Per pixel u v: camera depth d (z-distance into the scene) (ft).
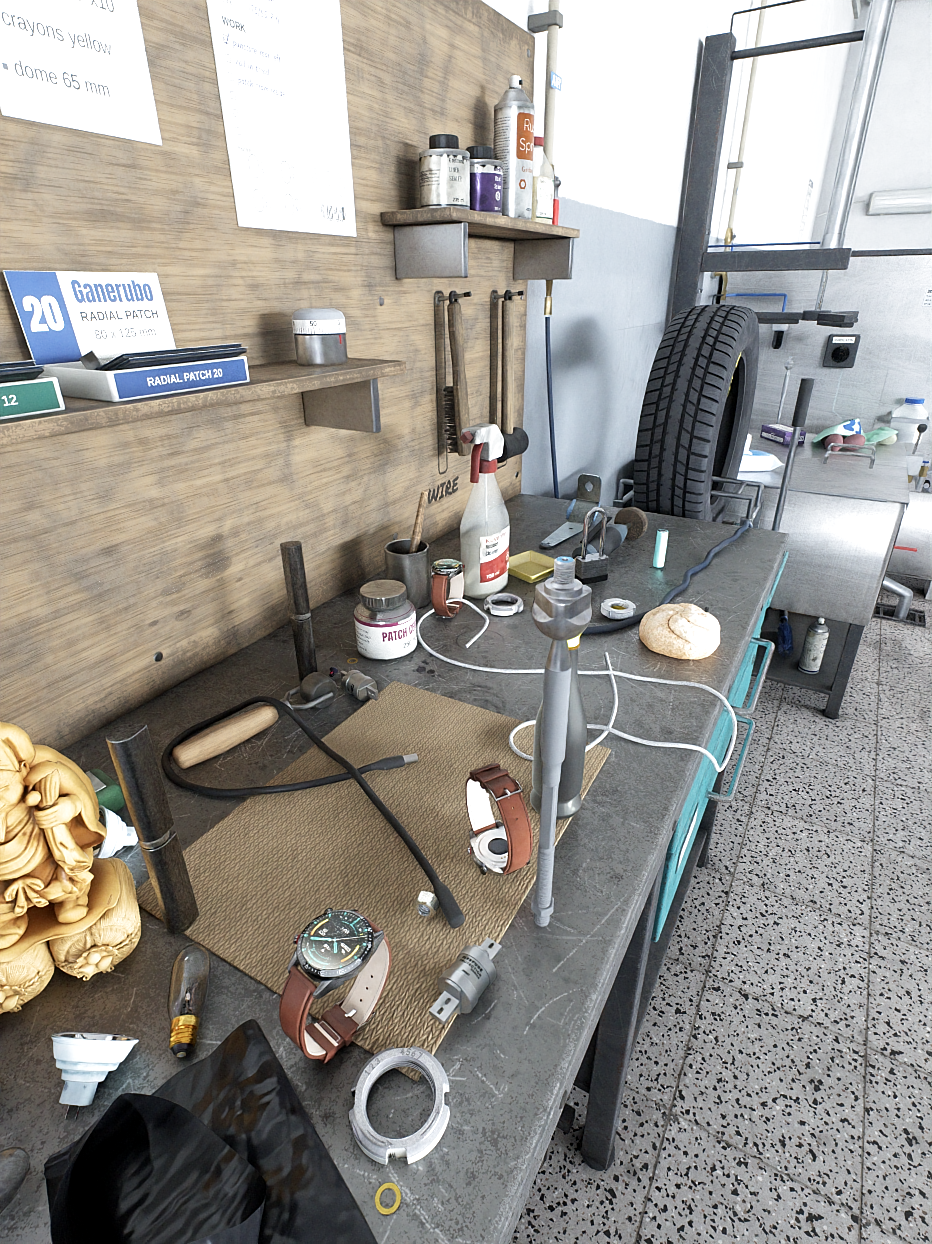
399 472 3.656
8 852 1.351
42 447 2.012
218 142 2.289
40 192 1.857
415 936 1.615
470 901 1.706
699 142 6.942
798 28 10.647
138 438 2.276
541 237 4.009
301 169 2.614
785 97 10.969
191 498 2.517
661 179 6.591
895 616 9.608
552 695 1.324
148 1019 1.445
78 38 1.849
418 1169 1.196
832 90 15.484
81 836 1.513
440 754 2.244
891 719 7.291
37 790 1.381
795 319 7.209
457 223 3.000
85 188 1.955
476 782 1.852
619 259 6.085
